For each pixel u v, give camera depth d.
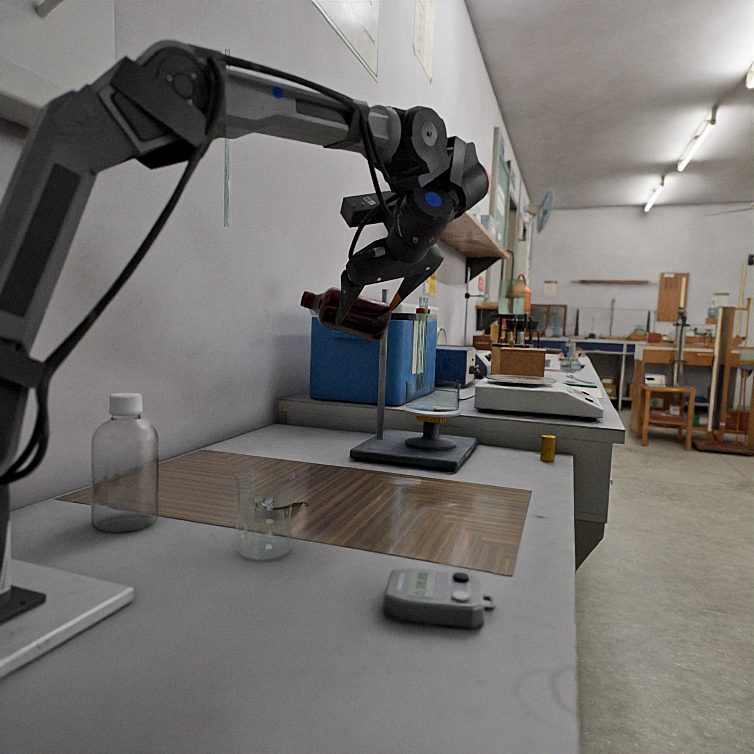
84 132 0.396
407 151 0.608
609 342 6.625
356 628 0.413
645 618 1.922
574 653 0.394
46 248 0.391
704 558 2.449
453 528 0.616
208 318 0.961
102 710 0.324
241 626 0.411
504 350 1.332
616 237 7.120
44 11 0.626
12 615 0.393
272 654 0.379
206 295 0.952
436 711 0.331
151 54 0.411
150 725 0.313
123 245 0.773
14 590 0.421
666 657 1.704
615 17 2.795
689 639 1.809
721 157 4.976
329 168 1.384
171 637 0.395
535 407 1.063
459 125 2.778
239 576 0.488
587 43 3.050
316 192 1.324
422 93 2.121
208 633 0.401
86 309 0.722
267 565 0.511
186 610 0.431
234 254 1.022
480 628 0.420
